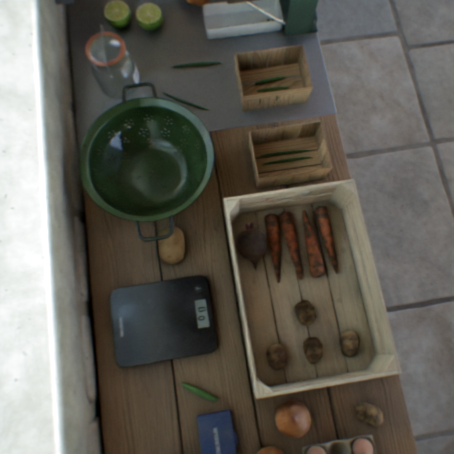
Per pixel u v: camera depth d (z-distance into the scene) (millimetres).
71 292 867
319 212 987
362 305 964
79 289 936
